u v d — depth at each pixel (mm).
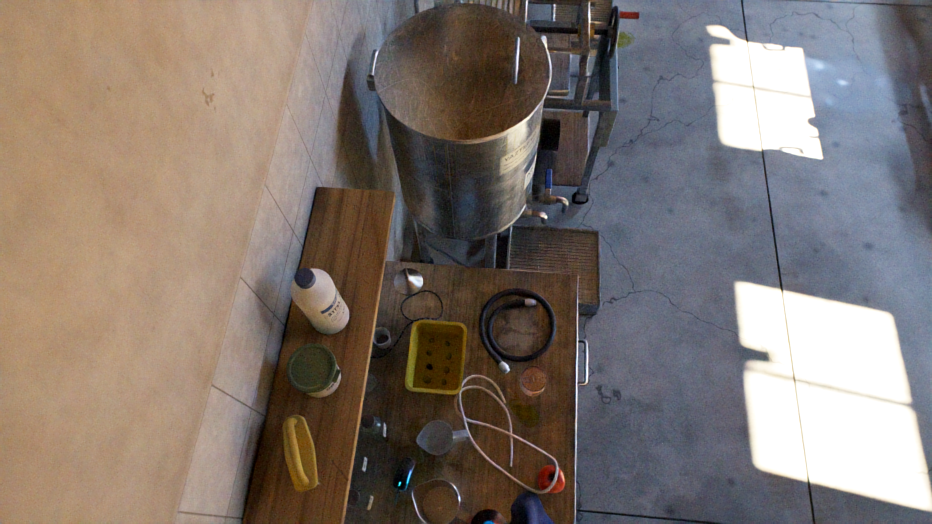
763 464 2459
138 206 790
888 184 2991
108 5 705
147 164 803
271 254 1251
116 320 761
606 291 2792
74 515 708
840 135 3120
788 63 3327
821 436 2499
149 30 786
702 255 2856
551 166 2882
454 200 1861
